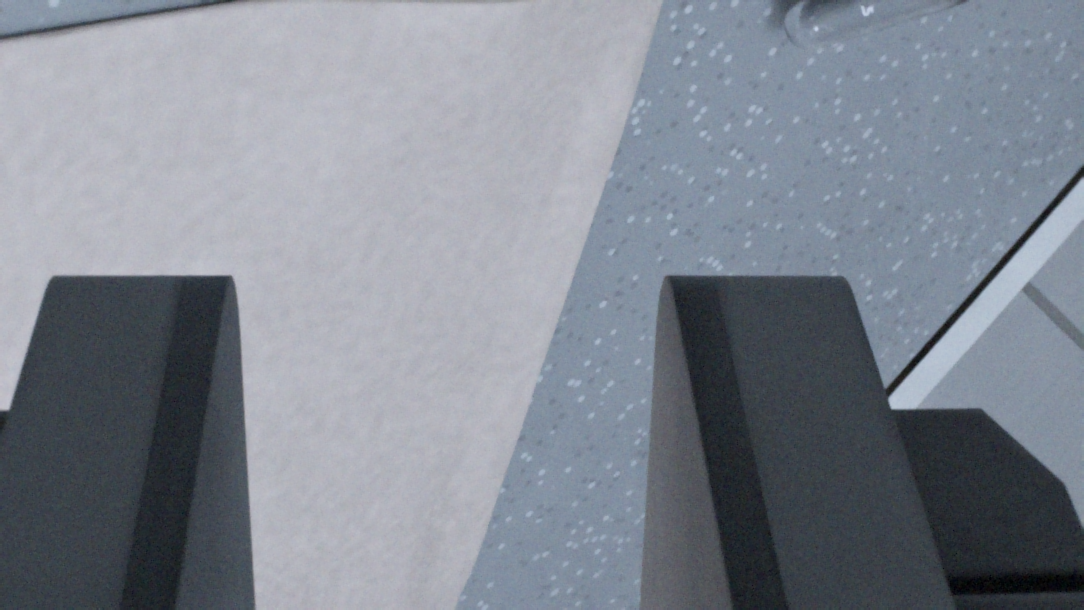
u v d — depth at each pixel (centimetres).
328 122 33.5
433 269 37.7
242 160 33.3
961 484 7.7
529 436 43.9
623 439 46.1
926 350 53.0
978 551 7.3
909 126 44.6
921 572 6.6
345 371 38.2
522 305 40.0
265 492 39.1
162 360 7.5
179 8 30.9
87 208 32.1
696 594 7.3
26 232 31.6
